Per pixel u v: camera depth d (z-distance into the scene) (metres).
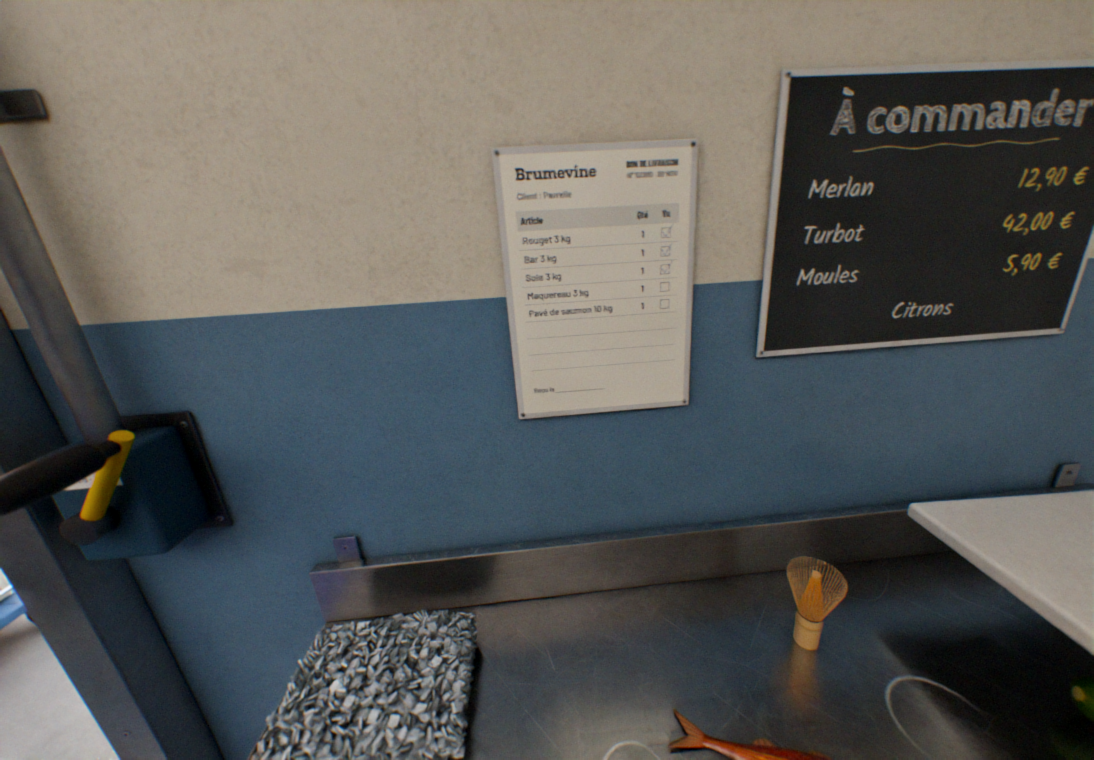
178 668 0.587
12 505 0.301
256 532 0.532
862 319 0.503
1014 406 0.573
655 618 0.538
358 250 0.438
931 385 0.551
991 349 0.541
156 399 0.468
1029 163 0.461
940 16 0.416
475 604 0.573
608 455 0.542
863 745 0.391
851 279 0.486
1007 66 0.429
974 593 0.546
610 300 0.469
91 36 0.364
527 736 0.415
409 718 0.387
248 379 0.470
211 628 0.573
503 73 0.399
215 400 0.474
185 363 0.459
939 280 0.496
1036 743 0.385
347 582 0.543
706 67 0.412
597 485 0.555
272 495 0.518
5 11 0.354
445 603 0.568
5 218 0.359
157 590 0.547
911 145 0.444
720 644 0.498
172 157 0.397
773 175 0.443
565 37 0.394
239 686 0.610
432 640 0.472
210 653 0.587
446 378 0.490
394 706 0.409
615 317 0.476
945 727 0.402
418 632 0.479
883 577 0.580
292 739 0.378
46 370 0.448
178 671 0.586
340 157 0.409
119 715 0.529
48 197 0.399
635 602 0.564
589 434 0.530
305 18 0.373
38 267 0.377
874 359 0.531
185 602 0.556
